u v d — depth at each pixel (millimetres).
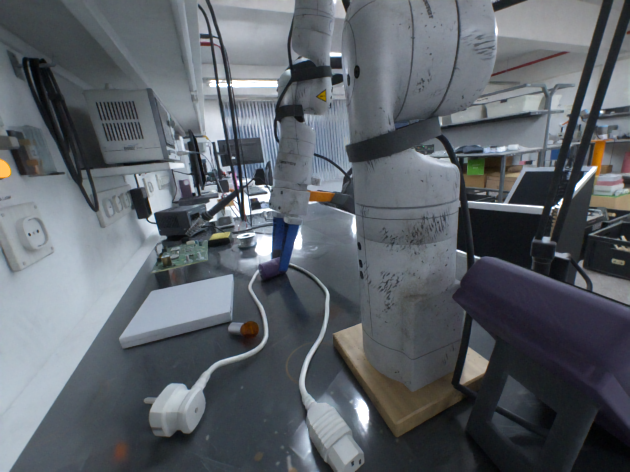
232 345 339
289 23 2580
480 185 4072
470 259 220
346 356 285
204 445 222
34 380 316
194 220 879
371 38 165
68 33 477
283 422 234
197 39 550
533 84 3235
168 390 238
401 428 211
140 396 276
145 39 528
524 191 1640
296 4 412
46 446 234
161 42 547
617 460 184
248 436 225
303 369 276
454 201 205
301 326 363
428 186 189
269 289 474
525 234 795
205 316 378
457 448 201
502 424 215
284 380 278
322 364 294
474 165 4006
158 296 451
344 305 402
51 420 259
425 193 191
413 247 203
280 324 372
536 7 3632
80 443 234
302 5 403
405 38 163
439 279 213
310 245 681
